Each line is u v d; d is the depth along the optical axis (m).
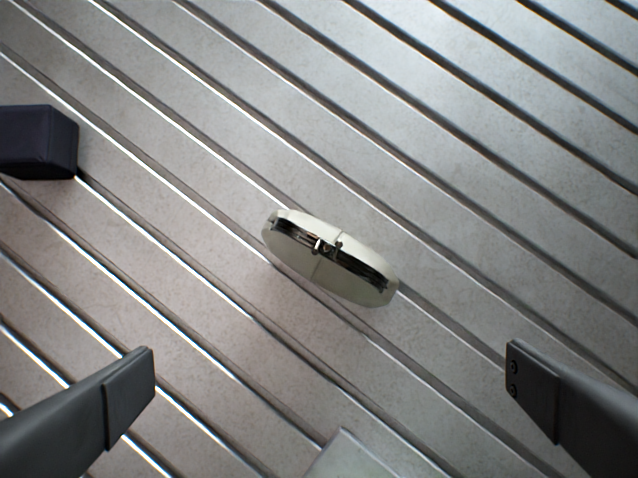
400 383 0.367
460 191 0.389
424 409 0.363
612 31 0.404
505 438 0.369
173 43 0.422
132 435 0.382
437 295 0.376
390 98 0.404
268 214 0.393
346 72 0.410
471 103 0.400
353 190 0.405
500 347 0.368
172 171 0.403
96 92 0.418
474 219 0.384
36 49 0.428
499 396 0.362
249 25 0.421
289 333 0.377
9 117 0.371
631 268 0.372
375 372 0.369
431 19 0.414
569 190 0.384
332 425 0.365
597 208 0.381
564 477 0.352
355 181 0.395
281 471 0.361
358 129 0.414
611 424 0.075
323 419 0.366
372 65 0.410
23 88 0.422
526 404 0.105
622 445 0.072
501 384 0.364
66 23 0.430
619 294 0.370
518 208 0.384
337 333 0.375
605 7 0.408
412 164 0.406
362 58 0.411
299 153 0.400
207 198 0.398
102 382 0.095
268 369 0.374
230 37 0.433
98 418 0.092
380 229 0.387
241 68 0.415
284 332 0.389
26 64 0.439
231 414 0.370
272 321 0.380
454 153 0.394
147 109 0.413
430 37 0.411
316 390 0.369
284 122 0.405
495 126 0.396
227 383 0.373
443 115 0.400
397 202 0.390
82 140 0.412
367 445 0.361
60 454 0.079
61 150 0.383
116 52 0.423
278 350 0.376
